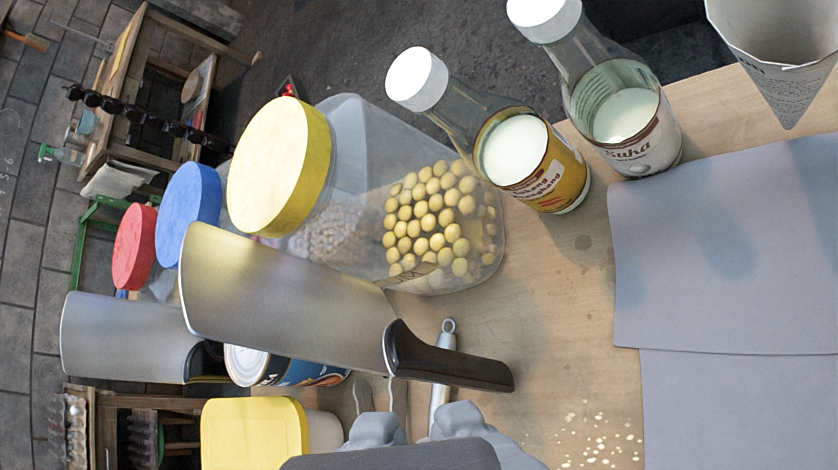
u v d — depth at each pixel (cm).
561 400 36.6
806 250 27.2
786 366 26.6
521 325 40.3
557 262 39.5
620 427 33.2
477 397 41.4
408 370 29.9
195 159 222.4
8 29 177.6
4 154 176.5
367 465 6.0
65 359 37.5
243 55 251.2
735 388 28.6
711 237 31.1
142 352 44.1
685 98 35.1
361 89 184.6
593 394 35.1
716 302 30.7
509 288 41.9
